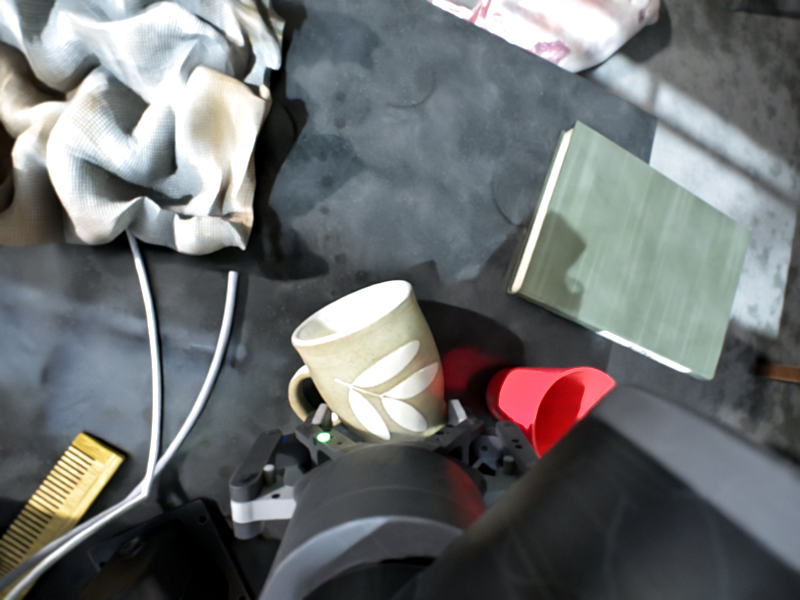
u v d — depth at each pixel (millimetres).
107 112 213
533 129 344
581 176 330
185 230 228
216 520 272
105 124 211
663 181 355
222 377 275
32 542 238
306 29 293
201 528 264
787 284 1489
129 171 228
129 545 234
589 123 360
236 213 262
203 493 270
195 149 240
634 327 343
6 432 240
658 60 1331
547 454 65
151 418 262
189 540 259
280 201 287
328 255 295
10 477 240
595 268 332
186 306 270
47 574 244
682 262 359
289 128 289
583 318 329
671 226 356
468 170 326
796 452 1493
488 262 330
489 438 208
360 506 100
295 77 291
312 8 294
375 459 125
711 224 370
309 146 293
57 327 249
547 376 255
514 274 334
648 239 349
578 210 329
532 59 345
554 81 351
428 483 113
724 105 1413
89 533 216
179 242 236
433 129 319
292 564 95
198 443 270
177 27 221
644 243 347
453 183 323
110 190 226
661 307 351
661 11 1341
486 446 209
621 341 346
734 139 1423
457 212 323
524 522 54
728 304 374
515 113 340
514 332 336
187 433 263
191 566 248
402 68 312
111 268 257
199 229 228
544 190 344
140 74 230
